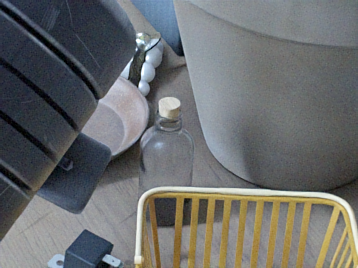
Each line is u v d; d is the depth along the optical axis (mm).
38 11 185
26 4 184
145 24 966
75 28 190
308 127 701
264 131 716
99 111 836
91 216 735
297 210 753
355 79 663
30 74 186
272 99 686
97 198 752
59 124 196
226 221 649
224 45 673
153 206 639
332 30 619
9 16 184
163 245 714
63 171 300
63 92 193
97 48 195
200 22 680
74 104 197
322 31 620
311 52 643
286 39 630
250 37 651
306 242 725
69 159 295
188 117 844
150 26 964
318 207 758
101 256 663
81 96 198
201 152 805
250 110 706
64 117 199
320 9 610
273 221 649
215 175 782
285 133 710
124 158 793
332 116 692
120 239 716
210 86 722
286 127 705
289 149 724
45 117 192
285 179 754
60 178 300
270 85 676
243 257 708
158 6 937
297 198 642
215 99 727
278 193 640
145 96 866
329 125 700
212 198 640
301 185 758
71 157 301
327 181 759
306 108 685
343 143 721
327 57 645
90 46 193
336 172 751
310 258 711
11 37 183
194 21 687
